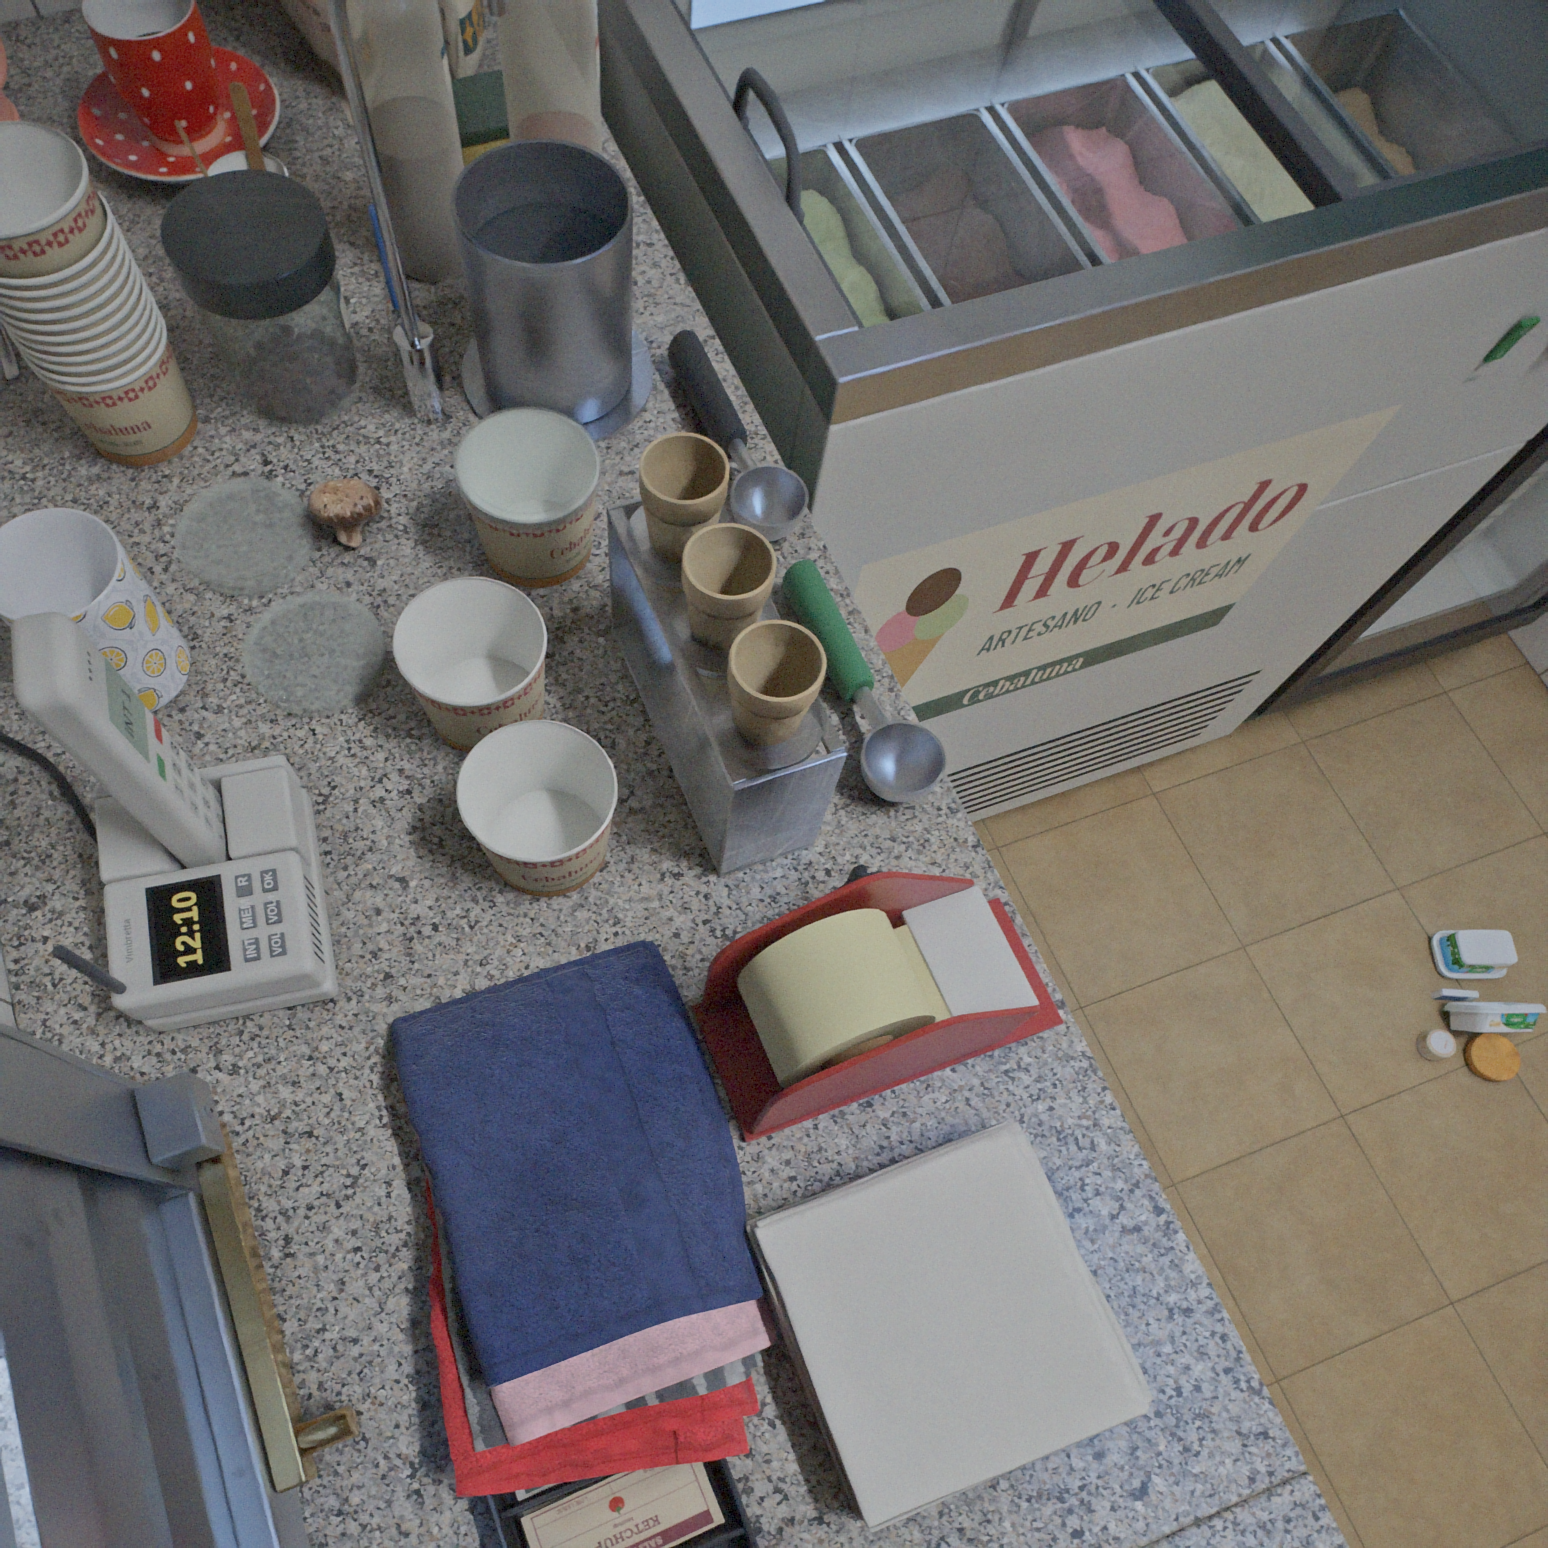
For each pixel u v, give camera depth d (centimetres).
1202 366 74.7
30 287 50.3
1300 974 154.0
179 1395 40.4
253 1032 51.2
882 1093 51.2
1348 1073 149.4
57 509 50.2
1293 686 147.0
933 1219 46.1
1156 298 66.8
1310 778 164.5
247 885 48.3
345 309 59.9
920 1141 50.5
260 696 57.1
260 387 60.1
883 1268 45.4
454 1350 43.7
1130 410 76.4
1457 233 71.5
